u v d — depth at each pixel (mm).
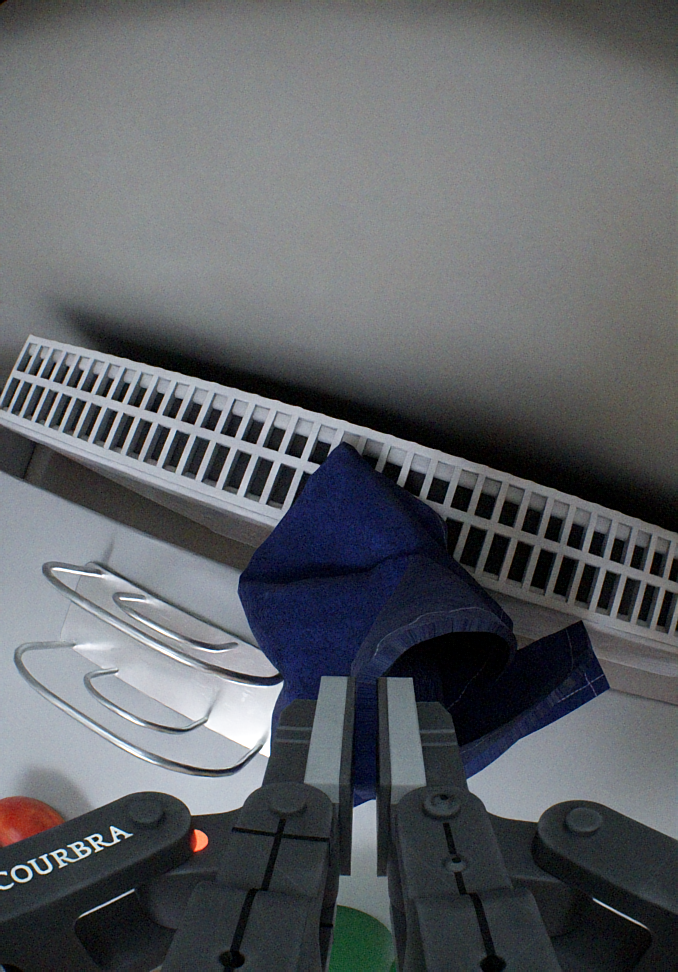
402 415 379
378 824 77
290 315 281
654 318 177
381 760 80
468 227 170
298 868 55
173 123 149
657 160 110
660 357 199
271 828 62
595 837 58
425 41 99
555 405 281
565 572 315
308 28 101
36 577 305
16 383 349
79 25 98
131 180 187
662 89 87
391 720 91
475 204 158
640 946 53
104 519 311
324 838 61
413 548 283
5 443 989
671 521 388
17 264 298
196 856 60
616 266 160
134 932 56
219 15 98
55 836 52
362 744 104
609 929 58
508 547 311
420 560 260
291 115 138
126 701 290
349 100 127
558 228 154
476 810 66
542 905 58
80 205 213
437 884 53
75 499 1080
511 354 247
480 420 339
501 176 141
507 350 244
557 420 298
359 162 153
